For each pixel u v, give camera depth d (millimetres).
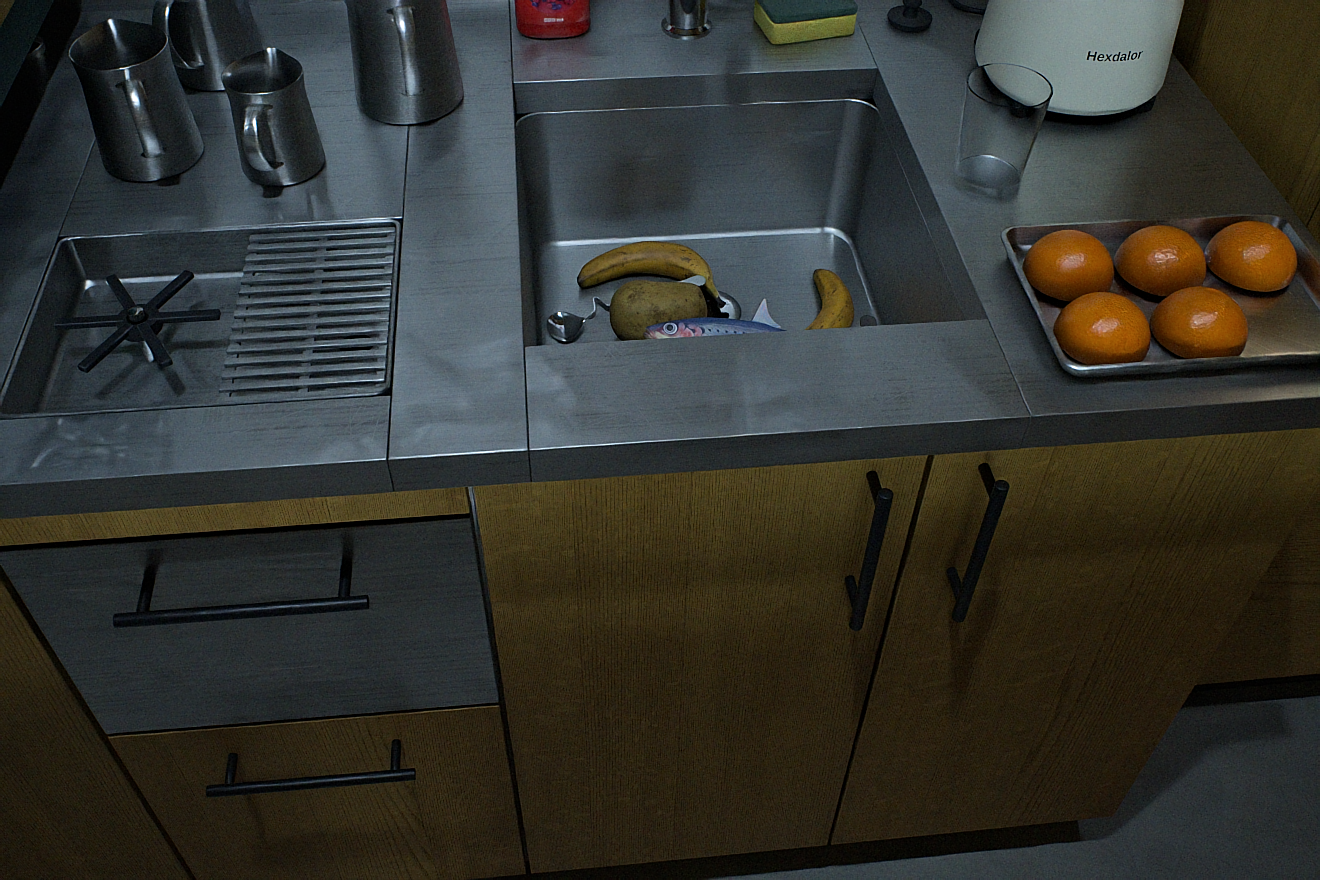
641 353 941
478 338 949
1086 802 1496
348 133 1142
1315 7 1096
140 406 891
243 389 914
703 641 1145
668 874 1585
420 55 1109
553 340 1240
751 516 1017
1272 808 1660
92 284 1057
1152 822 1644
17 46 1110
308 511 953
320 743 1205
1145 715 1348
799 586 1097
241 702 1137
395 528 979
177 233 1035
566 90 1221
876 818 1463
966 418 898
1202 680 1663
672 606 1098
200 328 1021
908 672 1225
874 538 986
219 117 1158
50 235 1030
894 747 1337
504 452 869
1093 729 1358
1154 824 1642
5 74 1081
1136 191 1100
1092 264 975
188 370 986
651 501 989
